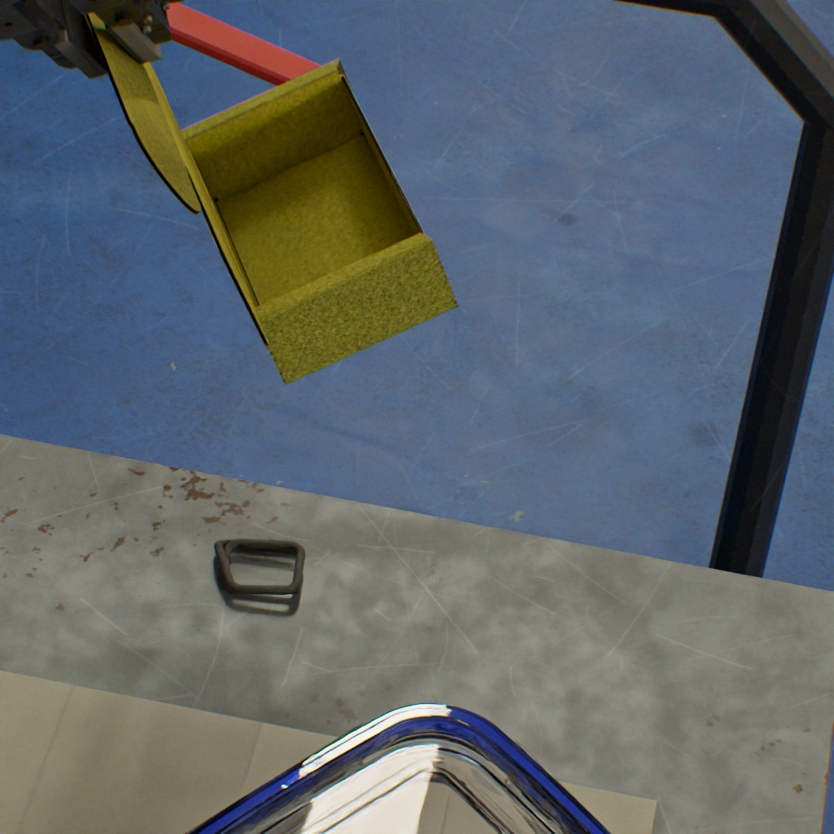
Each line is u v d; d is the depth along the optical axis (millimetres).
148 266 2232
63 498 975
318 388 2140
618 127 2398
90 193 2294
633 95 2432
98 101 2384
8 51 2429
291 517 974
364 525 973
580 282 2247
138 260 2237
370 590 951
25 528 963
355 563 960
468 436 2110
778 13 921
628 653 937
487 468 2086
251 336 2178
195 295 2210
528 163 2355
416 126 2383
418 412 2126
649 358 2185
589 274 2255
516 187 2331
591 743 908
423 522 976
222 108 2387
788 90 939
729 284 2255
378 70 2438
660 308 2229
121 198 2292
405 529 973
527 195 2324
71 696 910
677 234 2298
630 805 890
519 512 2055
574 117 2405
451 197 2316
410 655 931
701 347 2198
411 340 2185
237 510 975
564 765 900
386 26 2486
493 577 959
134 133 712
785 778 901
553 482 2079
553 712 916
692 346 2198
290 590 938
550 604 951
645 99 2429
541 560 966
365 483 2068
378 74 2434
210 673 920
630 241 2288
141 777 887
